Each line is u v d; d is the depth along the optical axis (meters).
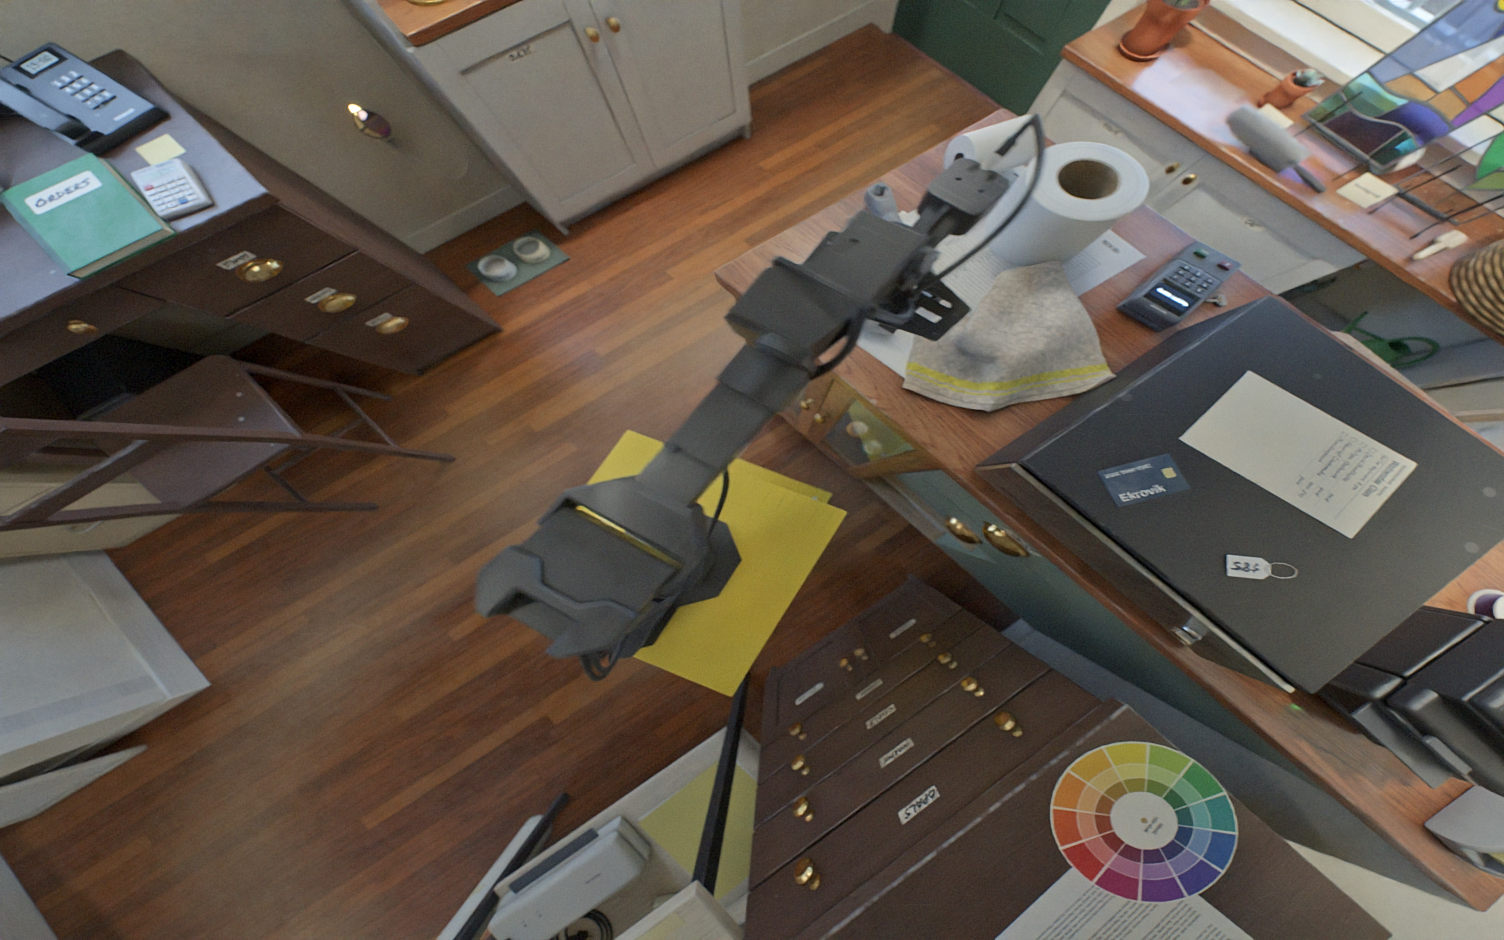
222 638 1.347
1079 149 0.491
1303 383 0.435
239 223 0.830
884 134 1.697
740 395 0.232
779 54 1.693
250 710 1.309
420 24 0.903
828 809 0.637
